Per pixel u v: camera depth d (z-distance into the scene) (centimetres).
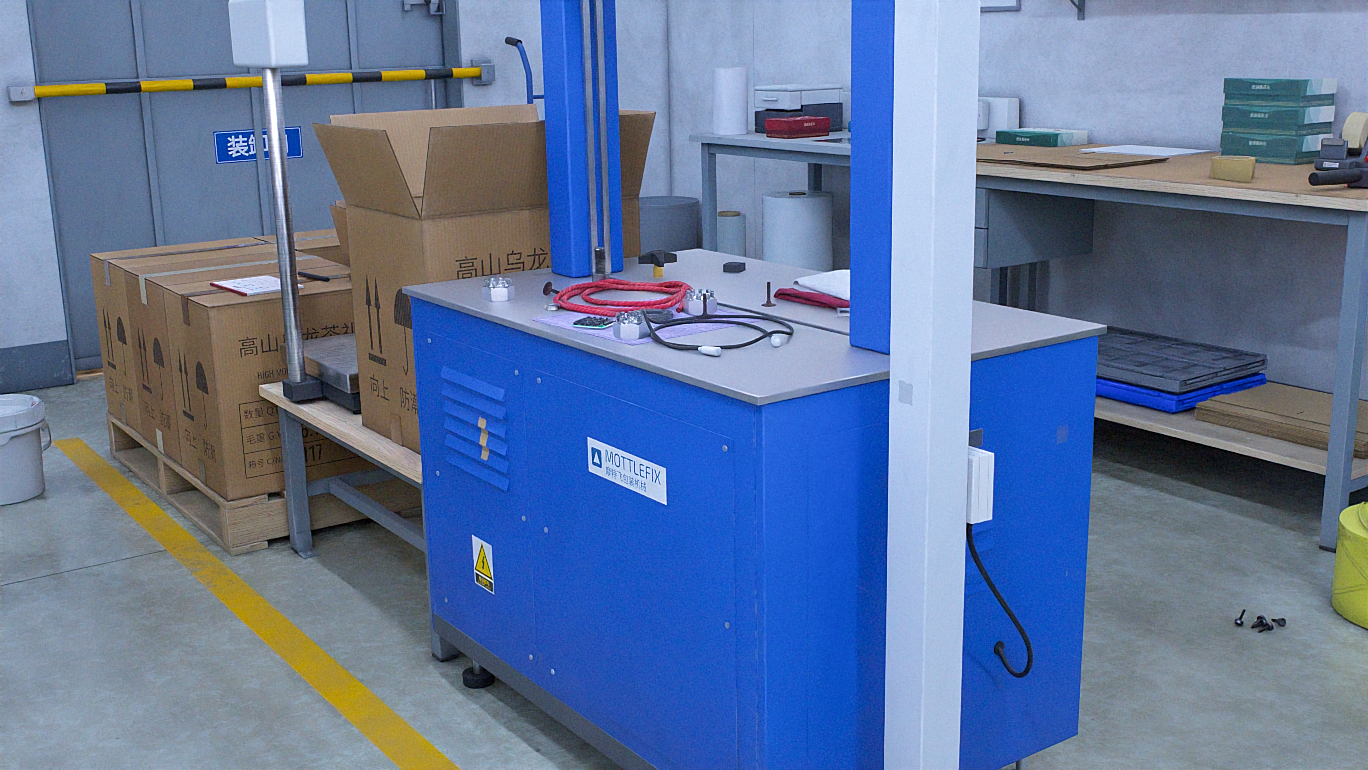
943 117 165.1
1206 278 427.7
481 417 239.4
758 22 578.3
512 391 229.1
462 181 260.6
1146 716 252.7
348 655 285.0
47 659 285.9
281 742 250.5
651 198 634.3
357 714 260.1
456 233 264.4
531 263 274.6
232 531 340.0
